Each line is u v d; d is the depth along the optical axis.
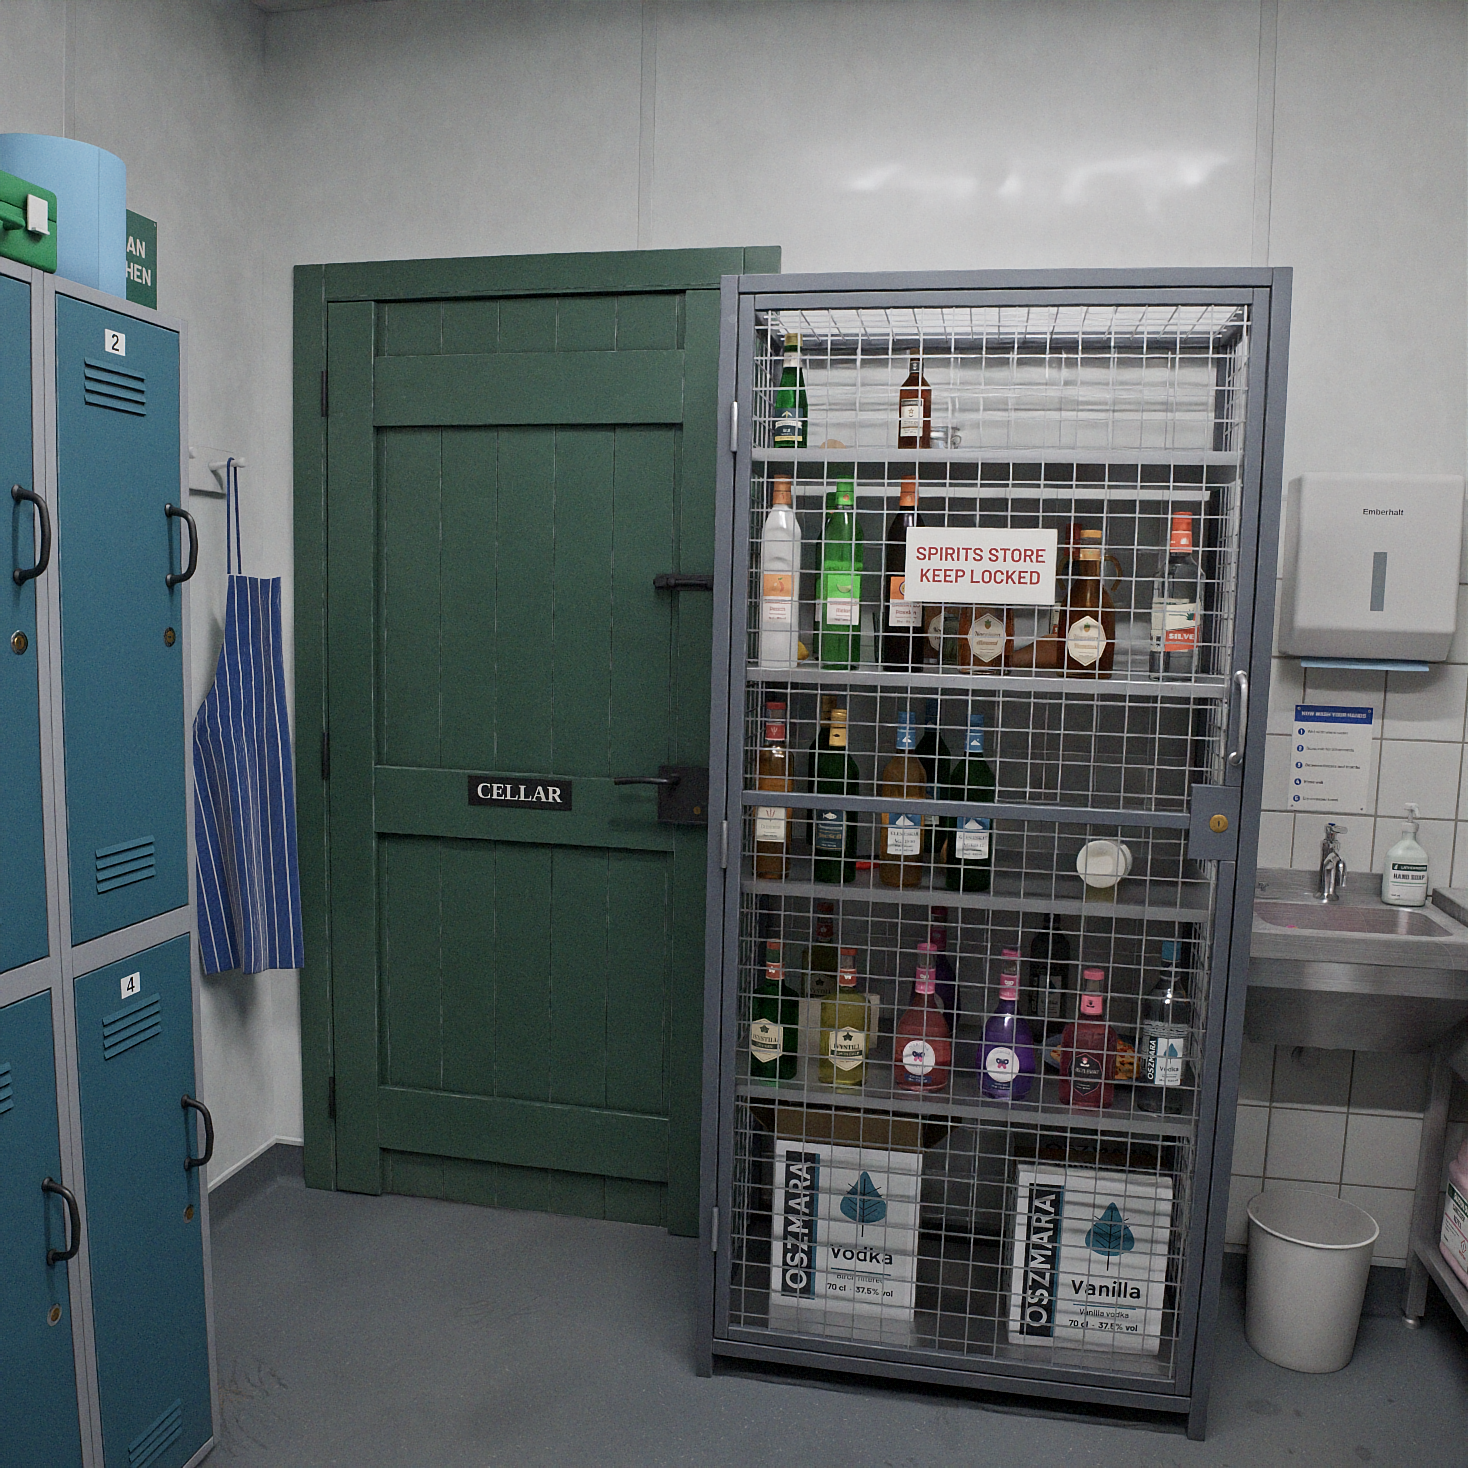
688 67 2.584
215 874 2.688
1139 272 1.969
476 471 2.770
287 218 2.794
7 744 1.512
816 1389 2.286
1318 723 2.464
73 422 1.595
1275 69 2.362
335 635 2.853
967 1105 2.198
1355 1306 2.332
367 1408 2.189
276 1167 3.047
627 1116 2.832
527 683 2.796
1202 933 2.396
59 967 1.617
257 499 2.853
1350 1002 2.193
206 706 2.627
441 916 2.897
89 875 1.668
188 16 2.490
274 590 2.622
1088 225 2.462
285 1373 2.281
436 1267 2.679
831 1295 2.401
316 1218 2.873
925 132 2.505
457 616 2.813
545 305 2.701
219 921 2.699
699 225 2.614
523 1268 2.687
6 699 1.507
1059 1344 2.290
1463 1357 2.385
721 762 2.186
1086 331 2.436
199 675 2.671
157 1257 1.838
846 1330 2.341
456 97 2.688
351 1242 2.771
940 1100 2.218
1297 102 2.361
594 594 2.745
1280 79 2.363
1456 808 2.432
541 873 2.836
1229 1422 2.194
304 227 2.788
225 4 2.608
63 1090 1.631
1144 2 2.396
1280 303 1.932
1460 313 2.343
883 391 2.575
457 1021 2.916
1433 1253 2.399
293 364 2.807
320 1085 2.982
